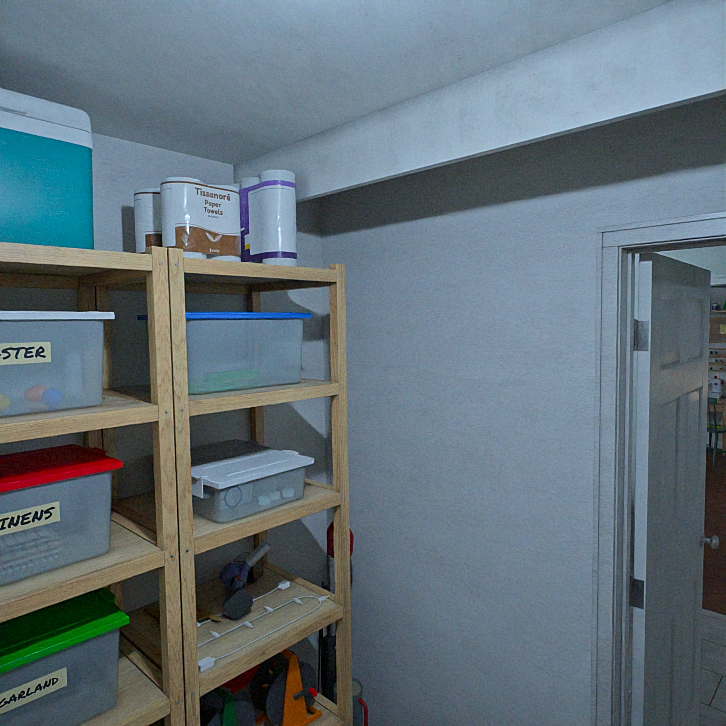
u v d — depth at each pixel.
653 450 1.658
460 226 1.864
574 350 1.619
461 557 1.940
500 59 1.237
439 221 1.922
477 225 1.819
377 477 2.199
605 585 1.584
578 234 1.591
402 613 2.149
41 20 1.052
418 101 1.430
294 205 1.700
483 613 1.891
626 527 1.596
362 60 1.231
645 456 1.621
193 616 1.407
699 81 0.998
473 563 1.907
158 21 1.061
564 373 1.644
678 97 1.022
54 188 1.235
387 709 2.235
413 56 1.216
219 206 1.526
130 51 1.175
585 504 1.623
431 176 1.934
